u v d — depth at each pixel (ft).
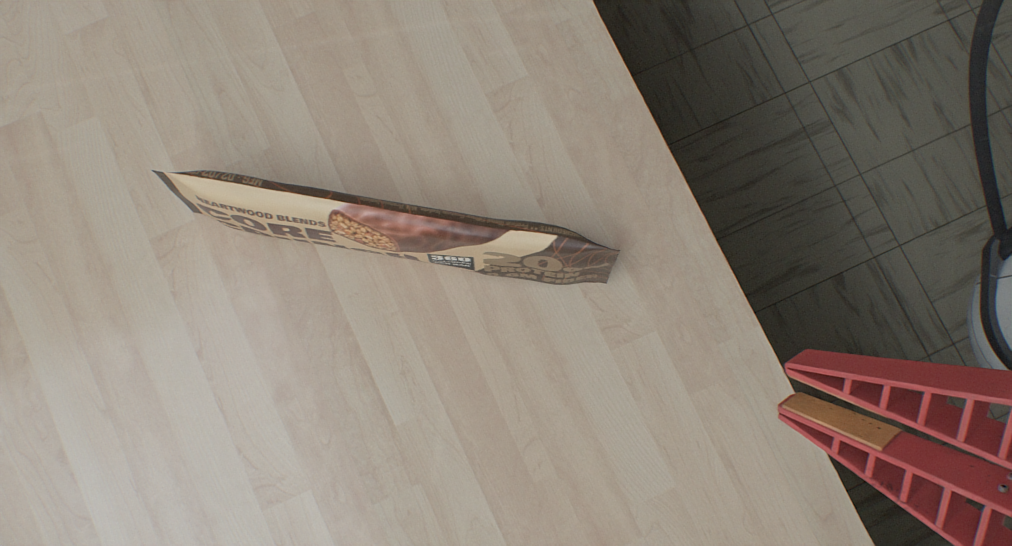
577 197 1.696
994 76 4.629
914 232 4.498
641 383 1.641
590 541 1.596
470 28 1.749
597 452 1.621
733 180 4.538
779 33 4.663
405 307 1.662
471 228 1.486
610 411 1.633
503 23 1.751
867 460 1.174
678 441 1.625
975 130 1.620
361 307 1.662
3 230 1.683
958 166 4.553
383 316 1.659
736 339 1.654
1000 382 1.083
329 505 1.605
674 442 1.624
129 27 1.748
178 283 1.668
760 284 4.454
